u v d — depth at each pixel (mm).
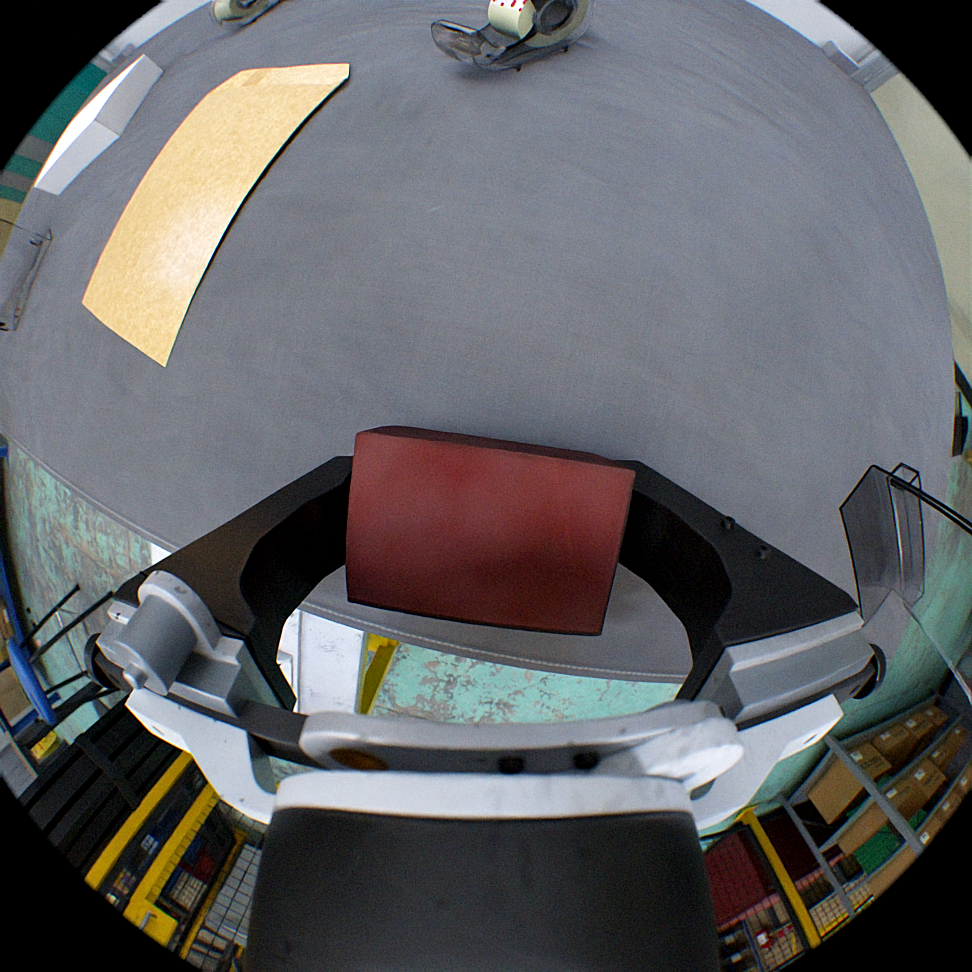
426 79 128
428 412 151
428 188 138
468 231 141
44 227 124
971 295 334
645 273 143
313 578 103
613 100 128
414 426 152
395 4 111
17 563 999
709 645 60
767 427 150
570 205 139
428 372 149
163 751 211
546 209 140
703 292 143
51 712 421
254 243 141
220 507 157
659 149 133
